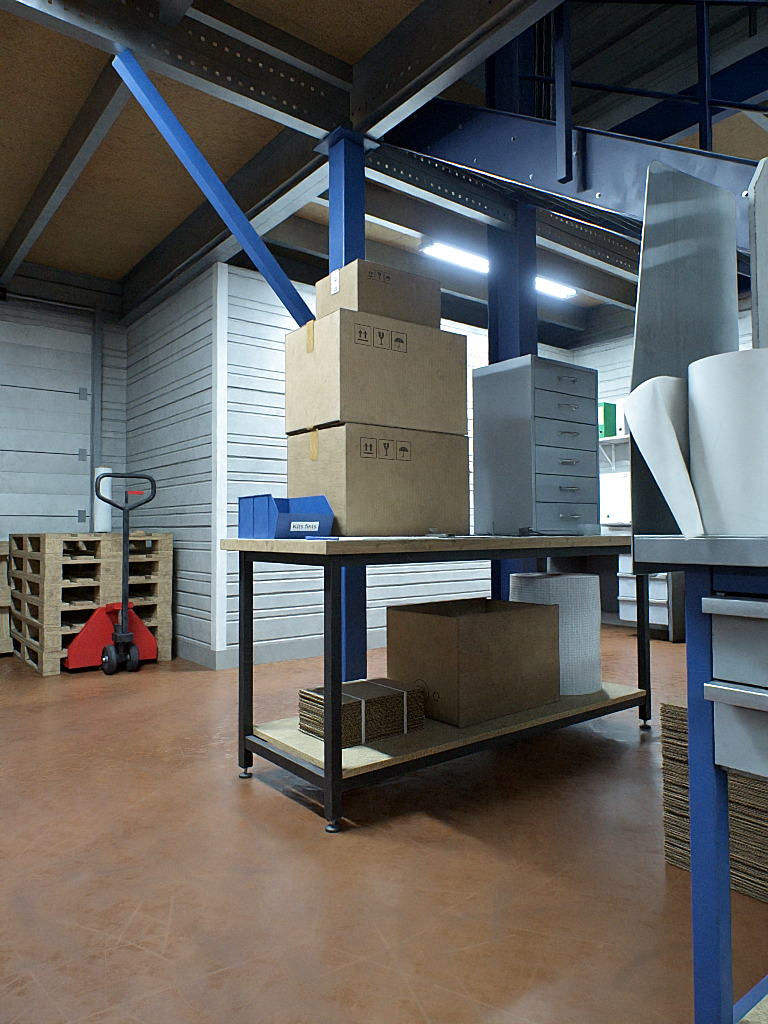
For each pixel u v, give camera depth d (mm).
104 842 1943
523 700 2675
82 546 4833
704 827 985
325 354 2443
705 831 983
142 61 2538
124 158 3846
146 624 4560
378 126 2955
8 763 2609
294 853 1872
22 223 4499
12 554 5016
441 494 2625
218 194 2667
